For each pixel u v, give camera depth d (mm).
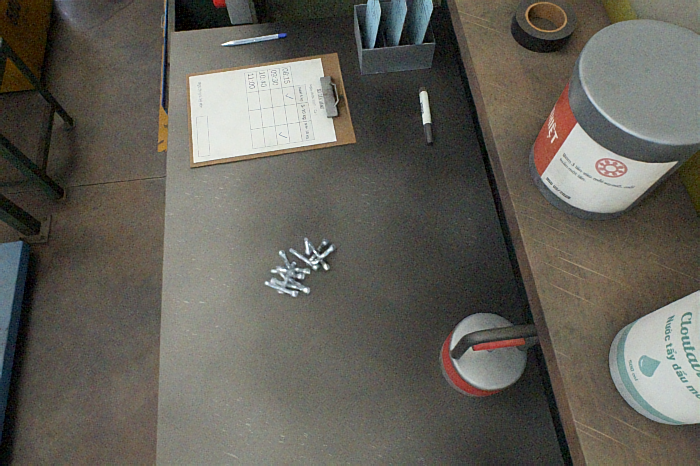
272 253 878
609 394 377
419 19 991
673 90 341
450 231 891
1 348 1572
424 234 890
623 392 369
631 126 328
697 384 292
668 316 319
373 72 1035
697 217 437
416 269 863
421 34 985
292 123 985
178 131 985
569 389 379
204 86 1025
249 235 892
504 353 702
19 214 1713
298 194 925
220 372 795
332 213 908
